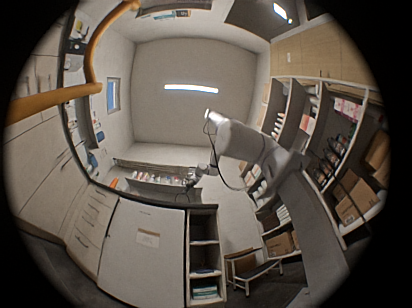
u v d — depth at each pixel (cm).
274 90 77.0
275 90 76.6
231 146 30.7
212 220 64.5
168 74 151.3
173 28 50.1
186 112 207.9
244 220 100.0
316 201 8.2
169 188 122.5
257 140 31.3
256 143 31.2
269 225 71.0
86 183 45.6
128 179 114.4
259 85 140.8
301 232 7.2
